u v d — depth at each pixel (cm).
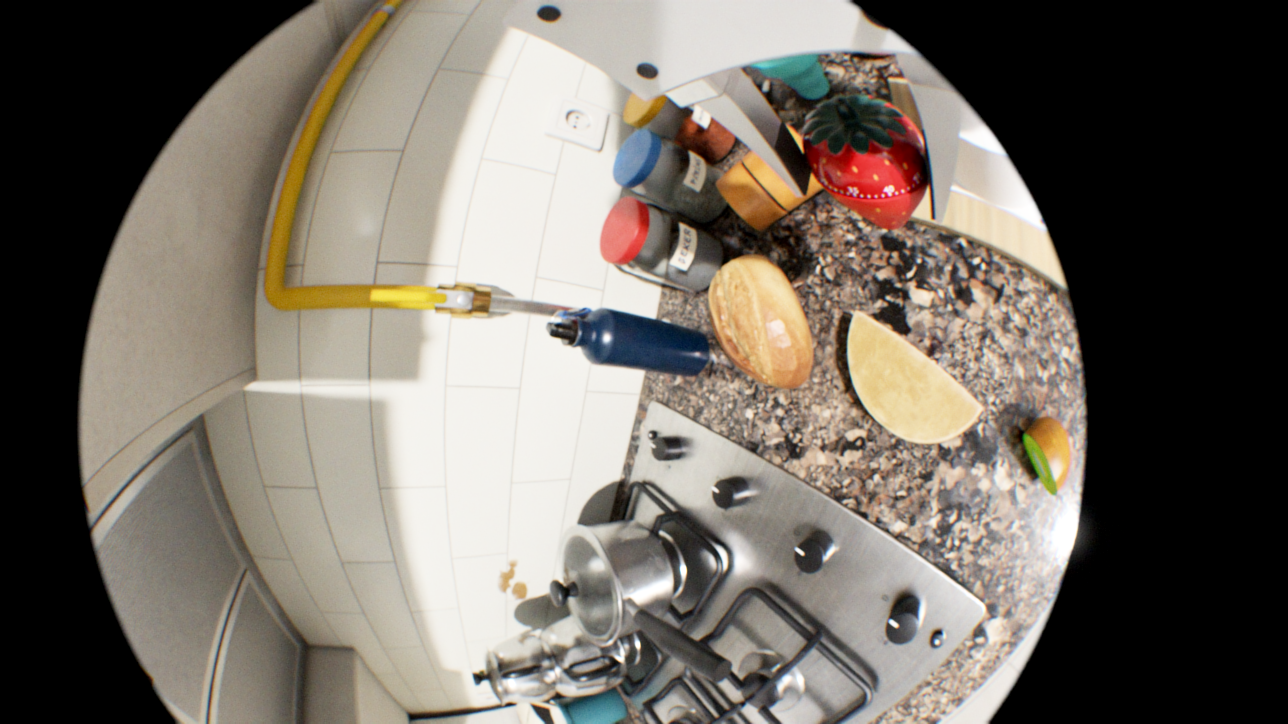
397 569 42.2
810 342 21.5
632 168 26.4
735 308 23.9
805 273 23.4
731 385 33.7
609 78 25.6
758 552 28.7
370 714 34.6
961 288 9.0
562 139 28.6
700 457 37.5
